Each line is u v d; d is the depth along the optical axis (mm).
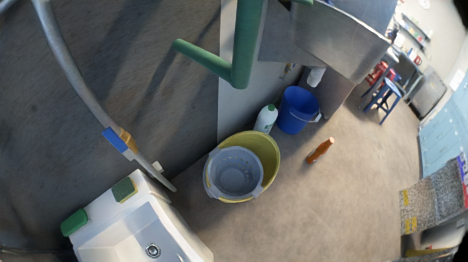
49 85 161
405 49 1162
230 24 386
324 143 755
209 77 496
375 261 406
